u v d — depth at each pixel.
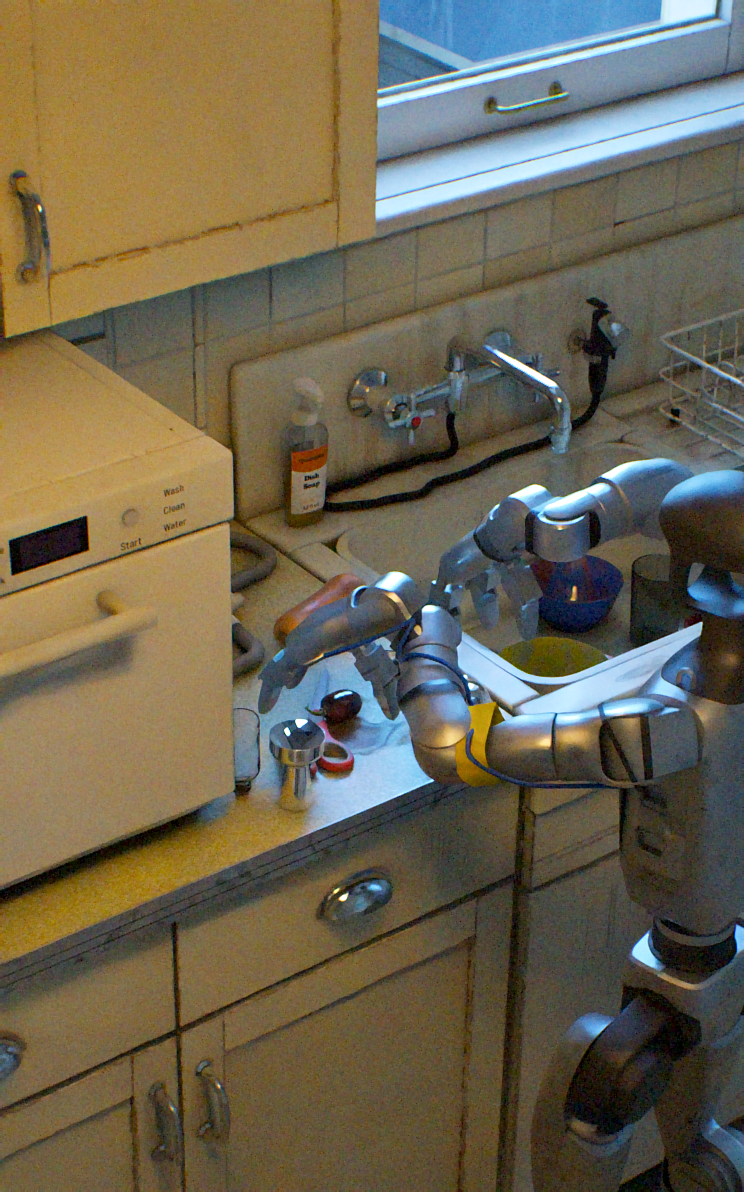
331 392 3.065
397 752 2.669
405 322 3.095
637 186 3.282
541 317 3.237
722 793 2.415
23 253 2.318
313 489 3.031
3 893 2.442
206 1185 2.741
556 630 3.245
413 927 2.760
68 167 2.314
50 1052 2.484
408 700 2.427
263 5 2.367
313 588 2.948
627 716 2.348
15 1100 2.484
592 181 3.225
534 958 2.914
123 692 2.347
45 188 2.309
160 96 2.342
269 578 2.964
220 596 2.368
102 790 2.389
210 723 2.439
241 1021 2.648
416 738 2.403
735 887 2.532
